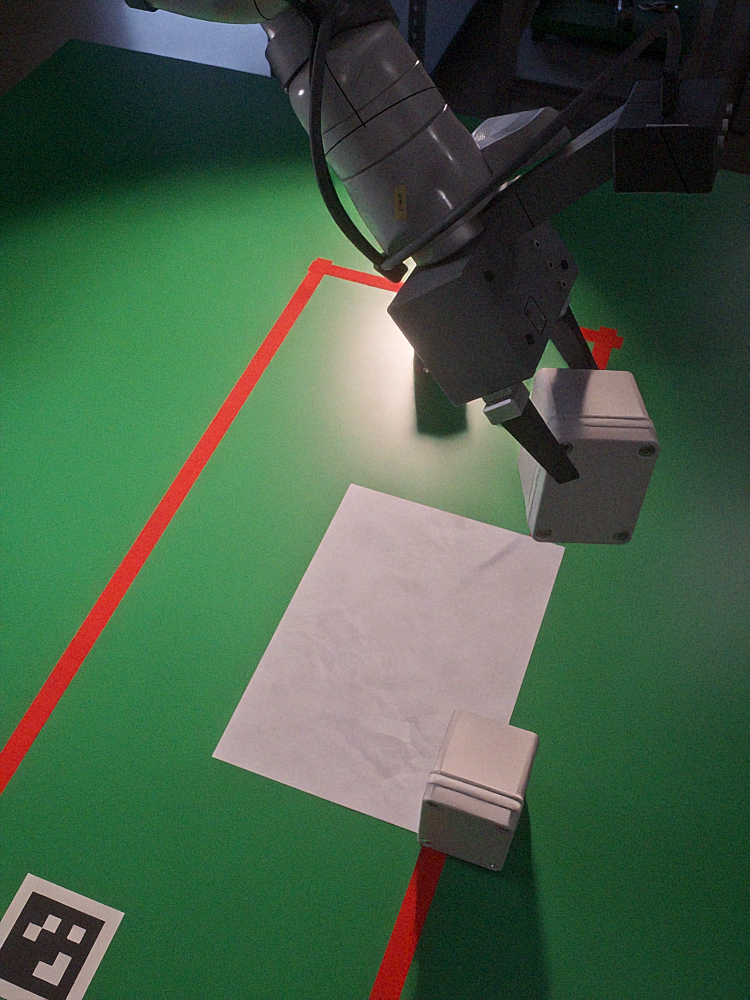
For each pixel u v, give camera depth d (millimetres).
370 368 1047
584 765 775
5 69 3106
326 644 841
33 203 1230
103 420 1001
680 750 782
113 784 764
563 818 748
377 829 743
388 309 538
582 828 744
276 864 727
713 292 1126
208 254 1166
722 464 966
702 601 869
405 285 551
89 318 1096
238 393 1024
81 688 815
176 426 996
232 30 3256
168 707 805
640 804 755
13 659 832
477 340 529
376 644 841
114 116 1354
